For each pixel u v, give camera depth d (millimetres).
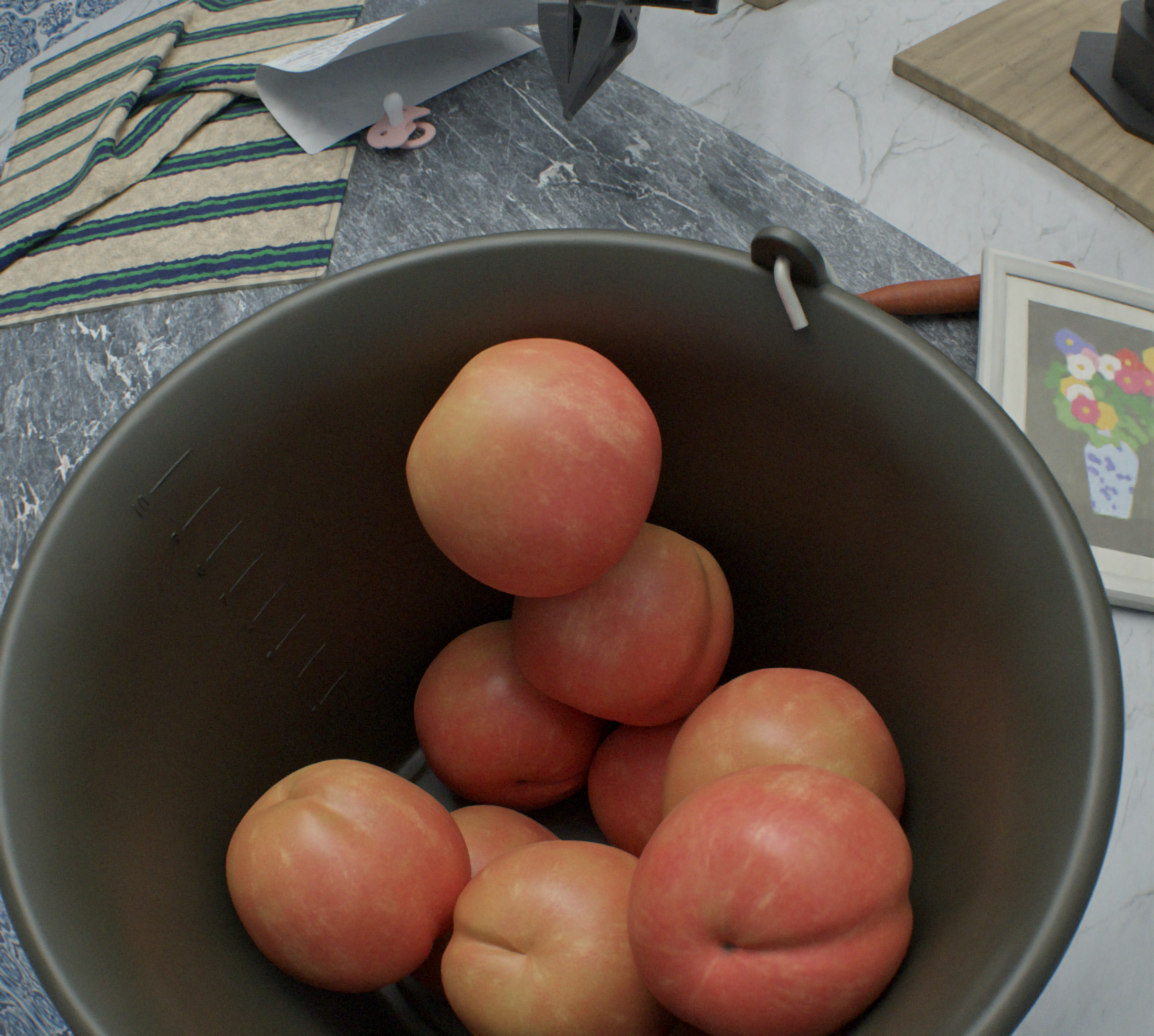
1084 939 436
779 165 738
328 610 433
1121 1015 407
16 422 671
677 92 801
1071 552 283
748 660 479
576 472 328
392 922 331
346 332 368
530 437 326
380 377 380
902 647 370
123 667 334
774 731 343
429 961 392
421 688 466
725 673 498
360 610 447
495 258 368
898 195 717
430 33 777
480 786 449
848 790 288
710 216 712
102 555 328
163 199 780
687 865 277
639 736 429
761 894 263
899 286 635
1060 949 224
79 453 649
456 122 797
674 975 276
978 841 283
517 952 320
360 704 474
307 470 389
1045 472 298
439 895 346
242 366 356
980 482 311
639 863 296
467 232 723
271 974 356
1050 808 253
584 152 761
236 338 355
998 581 303
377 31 685
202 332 696
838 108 779
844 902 261
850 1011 266
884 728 359
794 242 332
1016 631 293
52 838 273
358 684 468
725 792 288
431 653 491
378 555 435
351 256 721
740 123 773
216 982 304
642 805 417
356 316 367
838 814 276
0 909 450
